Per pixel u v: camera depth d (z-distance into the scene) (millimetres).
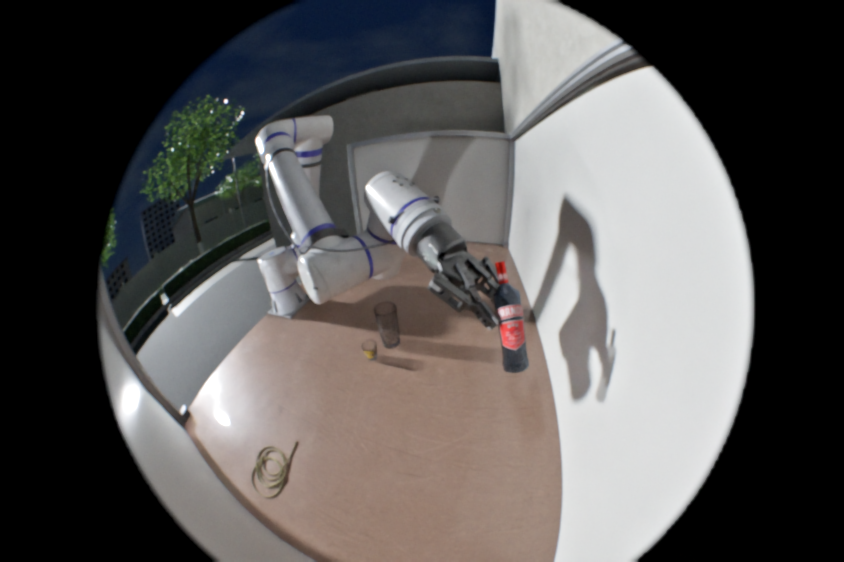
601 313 330
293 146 397
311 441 411
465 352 670
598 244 340
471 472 359
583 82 158
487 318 267
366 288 1039
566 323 500
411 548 208
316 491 300
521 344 258
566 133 374
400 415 494
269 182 2783
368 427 463
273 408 473
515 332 257
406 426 468
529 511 250
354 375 602
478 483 334
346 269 352
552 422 429
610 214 278
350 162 1353
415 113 1904
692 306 89
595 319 352
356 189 1504
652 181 130
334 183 2687
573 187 424
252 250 5180
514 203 1253
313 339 735
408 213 300
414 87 1650
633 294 227
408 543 219
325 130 470
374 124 2063
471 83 1491
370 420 480
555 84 385
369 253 382
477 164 1234
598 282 347
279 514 215
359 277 385
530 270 903
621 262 261
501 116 1709
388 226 334
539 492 284
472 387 557
